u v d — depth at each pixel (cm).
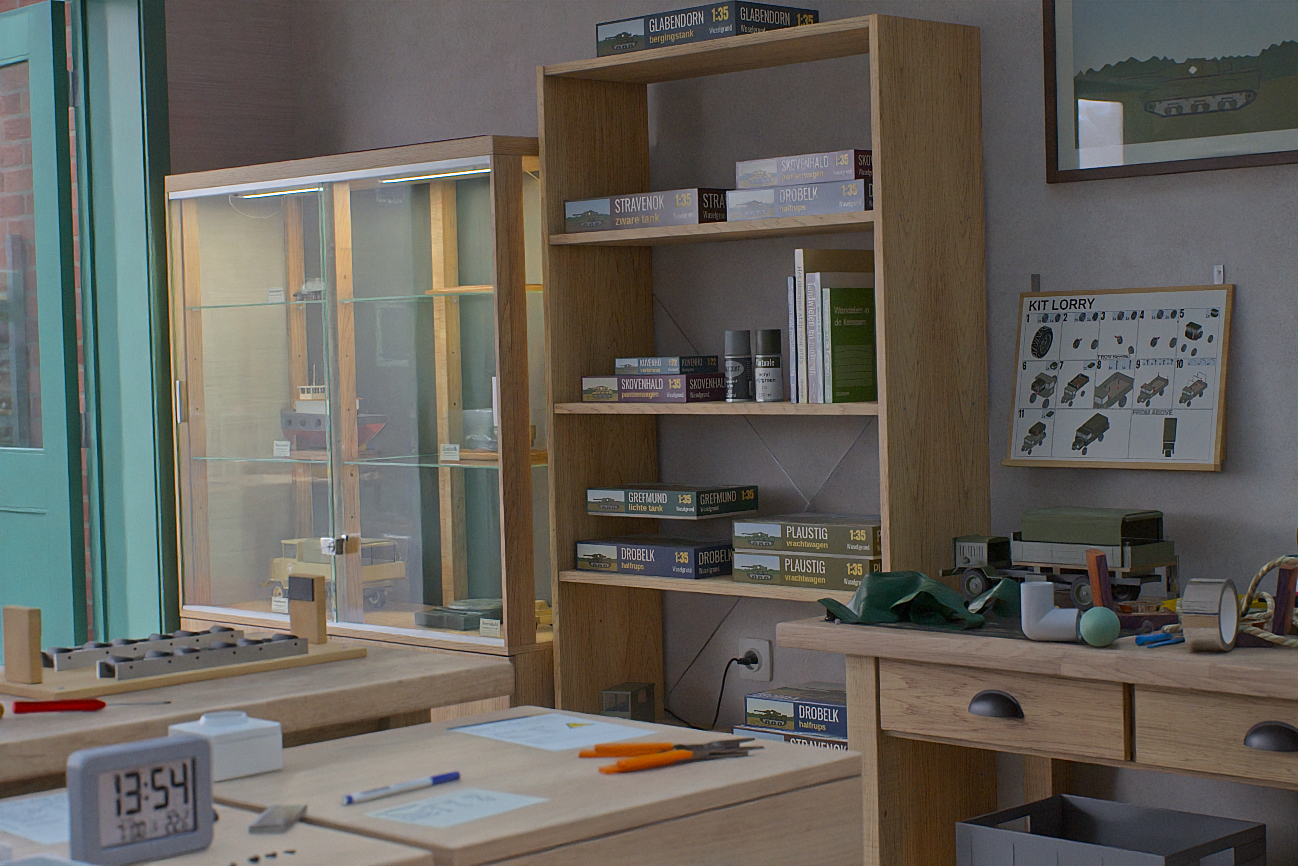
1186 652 331.3
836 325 415.4
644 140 482.5
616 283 476.9
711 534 477.8
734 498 452.4
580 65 454.5
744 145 466.1
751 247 466.0
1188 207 393.1
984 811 423.1
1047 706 346.9
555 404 464.3
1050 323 412.0
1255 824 369.1
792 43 422.0
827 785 233.5
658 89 483.0
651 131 485.0
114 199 553.5
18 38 573.8
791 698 428.2
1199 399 388.0
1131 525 389.8
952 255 415.2
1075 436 405.0
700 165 475.2
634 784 224.0
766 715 430.3
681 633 485.4
